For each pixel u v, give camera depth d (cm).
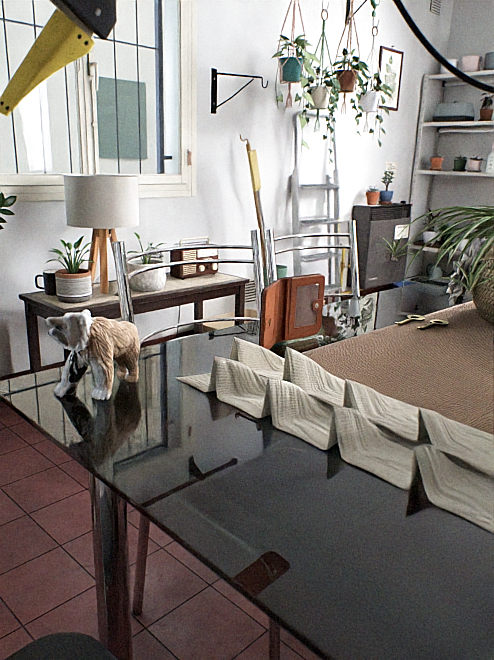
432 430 60.0
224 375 72.9
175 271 271.6
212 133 302.0
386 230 418.3
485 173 416.8
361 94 341.3
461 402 72.7
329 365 84.5
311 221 363.3
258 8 304.9
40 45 50.3
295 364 73.6
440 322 108.3
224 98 302.4
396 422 65.6
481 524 48.0
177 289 251.5
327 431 63.6
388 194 417.3
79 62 236.1
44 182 240.6
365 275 412.3
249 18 302.0
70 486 185.3
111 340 70.8
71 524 166.3
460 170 445.2
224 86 300.5
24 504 175.1
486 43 432.6
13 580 143.8
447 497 51.7
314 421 66.0
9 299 243.4
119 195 225.9
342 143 384.3
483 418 68.3
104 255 237.9
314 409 68.4
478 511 49.7
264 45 314.0
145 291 243.4
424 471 52.3
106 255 238.0
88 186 221.5
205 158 302.5
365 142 402.9
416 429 64.3
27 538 159.7
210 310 331.2
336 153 373.5
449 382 79.3
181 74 277.2
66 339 67.6
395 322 106.7
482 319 112.5
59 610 134.8
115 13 50.8
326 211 388.9
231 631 130.3
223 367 73.2
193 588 143.0
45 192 242.7
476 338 100.0
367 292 449.2
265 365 81.2
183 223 301.9
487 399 73.9
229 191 320.3
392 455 58.8
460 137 459.9
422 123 442.6
